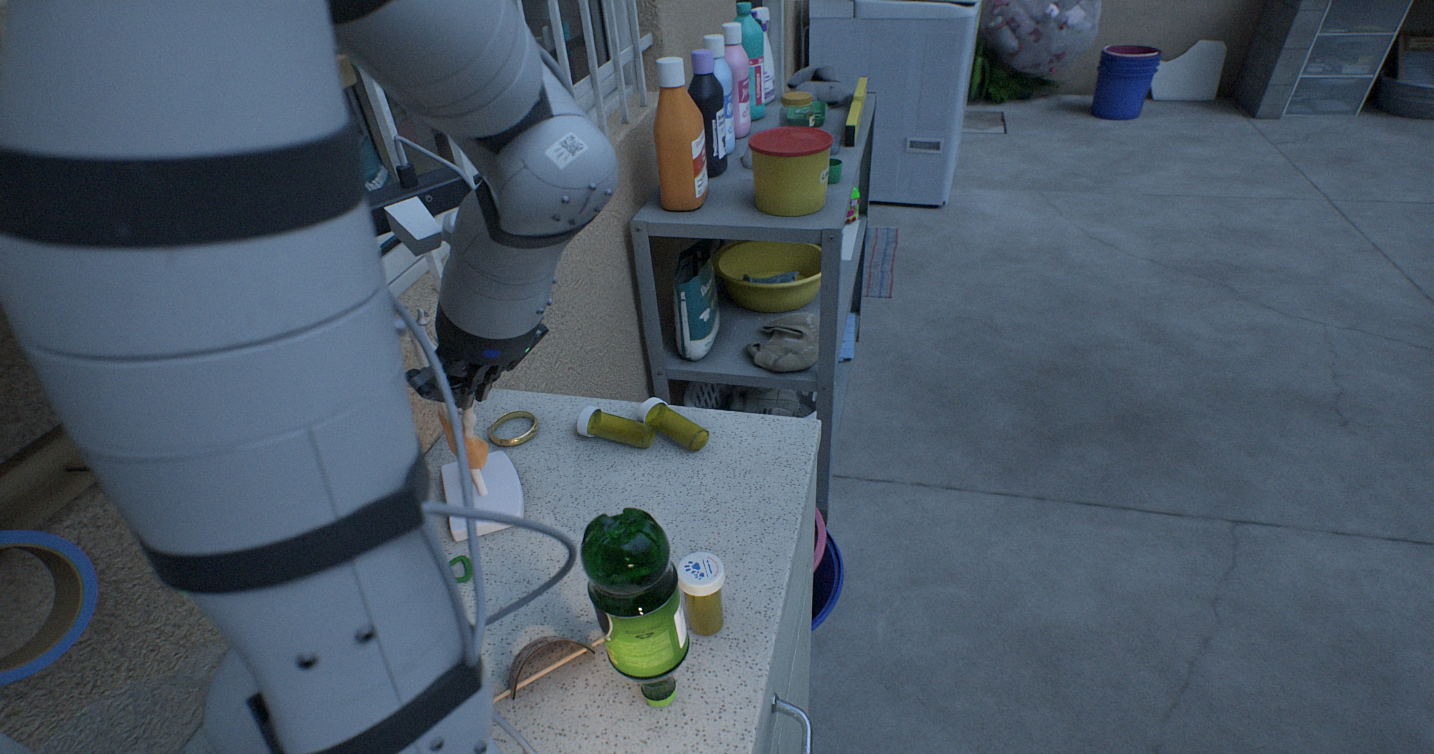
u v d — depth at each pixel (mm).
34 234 169
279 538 225
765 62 2008
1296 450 2067
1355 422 2146
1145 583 1740
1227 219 3245
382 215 573
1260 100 4207
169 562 224
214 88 167
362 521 239
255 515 218
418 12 279
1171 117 4362
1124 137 4137
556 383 1283
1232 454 2069
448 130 352
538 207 409
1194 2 4366
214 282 183
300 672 253
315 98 191
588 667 674
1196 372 2378
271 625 240
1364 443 2075
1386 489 1933
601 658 681
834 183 1579
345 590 248
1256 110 4244
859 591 1768
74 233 168
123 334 182
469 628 294
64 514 525
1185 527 1868
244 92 172
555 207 411
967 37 3001
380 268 231
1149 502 1943
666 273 1824
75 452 507
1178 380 2350
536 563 776
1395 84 4103
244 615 236
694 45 1848
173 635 619
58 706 535
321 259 201
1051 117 4483
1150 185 3586
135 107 159
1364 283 2755
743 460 886
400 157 578
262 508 218
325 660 255
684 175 1448
